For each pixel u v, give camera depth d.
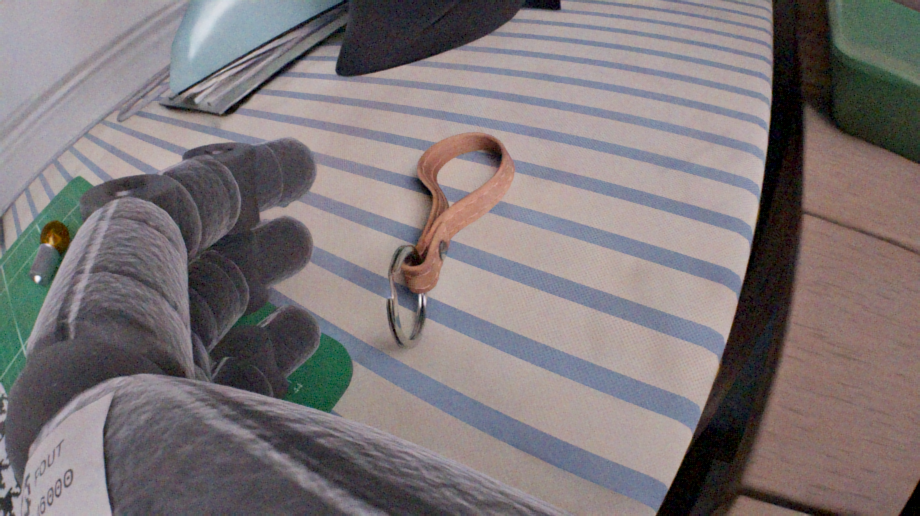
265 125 0.277
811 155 0.181
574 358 0.128
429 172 0.193
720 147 0.172
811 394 0.112
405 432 0.124
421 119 0.235
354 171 0.217
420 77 0.270
